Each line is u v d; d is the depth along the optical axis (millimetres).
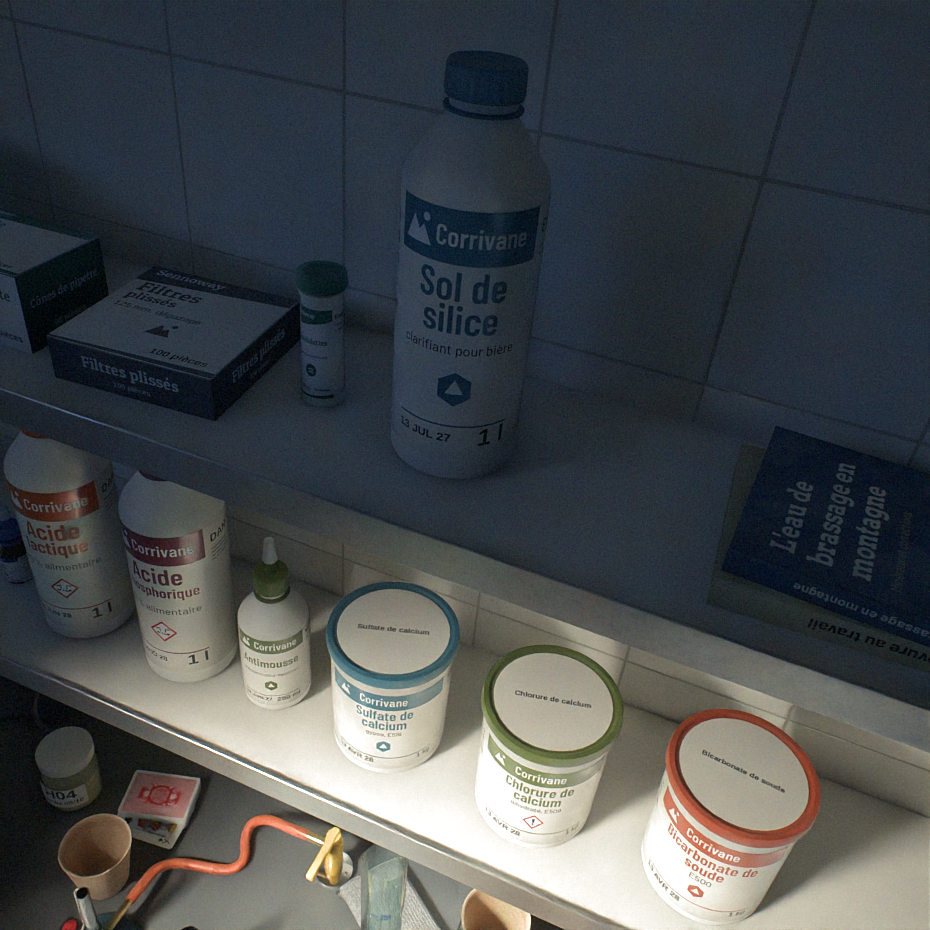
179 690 822
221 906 1067
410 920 1056
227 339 636
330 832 1066
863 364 601
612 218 614
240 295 691
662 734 831
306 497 552
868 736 770
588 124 586
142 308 661
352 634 728
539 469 603
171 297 679
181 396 610
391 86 624
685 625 490
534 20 565
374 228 690
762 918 700
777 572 494
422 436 566
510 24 572
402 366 552
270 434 607
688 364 650
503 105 464
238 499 578
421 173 480
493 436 569
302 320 606
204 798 1176
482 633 889
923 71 502
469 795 762
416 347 534
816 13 507
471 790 766
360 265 713
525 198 479
